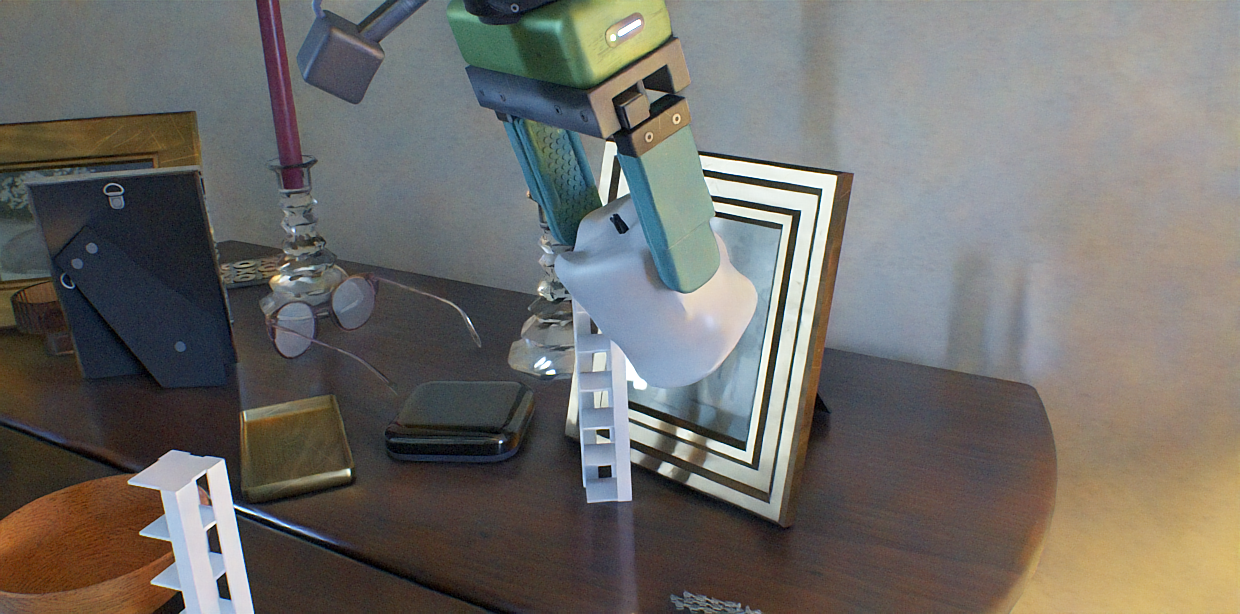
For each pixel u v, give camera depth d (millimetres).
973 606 559
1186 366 788
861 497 667
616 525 648
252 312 1036
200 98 1299
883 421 763
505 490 693
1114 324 806
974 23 792
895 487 676
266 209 1298
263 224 1310
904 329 899
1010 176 813
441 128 1106
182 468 468
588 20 380
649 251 450
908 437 738
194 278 872
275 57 957
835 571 594
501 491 692
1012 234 826
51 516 605
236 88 1258
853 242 899
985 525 631
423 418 745
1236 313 759
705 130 941
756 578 591
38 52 1453
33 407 847
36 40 1446
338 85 386
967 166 828
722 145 937
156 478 460
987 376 873
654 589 585
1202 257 759
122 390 871
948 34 805
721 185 663
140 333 856
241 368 905
